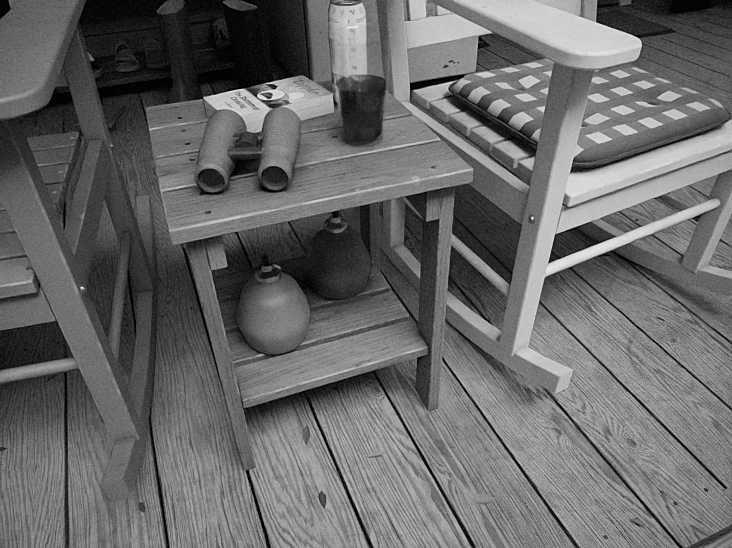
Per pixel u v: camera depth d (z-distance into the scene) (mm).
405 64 1169
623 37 720
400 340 1020
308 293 1125
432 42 1190
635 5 3388
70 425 1086
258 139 776
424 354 1015
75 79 1041
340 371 965
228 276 1170
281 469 1006
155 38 2561
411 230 1581
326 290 1087
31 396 1143
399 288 1388
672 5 3208
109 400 881
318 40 2096
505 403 1112
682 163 989
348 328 1046
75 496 971
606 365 1184
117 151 1987
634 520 922
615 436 1049
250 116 867
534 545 895
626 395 1122
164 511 949
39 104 580
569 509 941
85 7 2397
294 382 948
